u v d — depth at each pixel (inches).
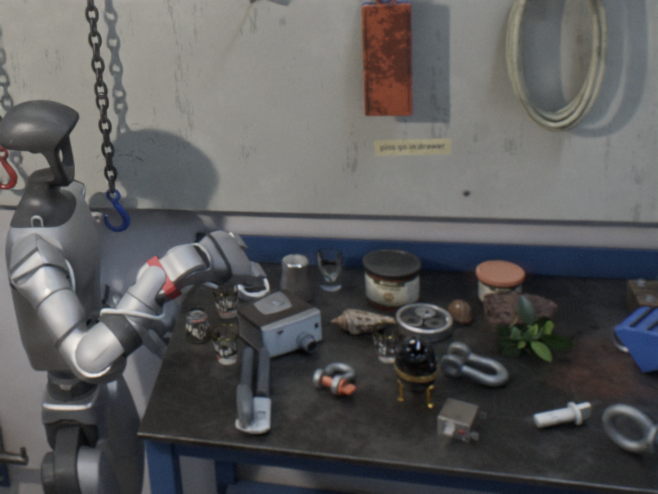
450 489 74.63
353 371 57.65
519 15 57.71
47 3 70.39
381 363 58.91
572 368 56.09
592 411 52.31
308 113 66.60
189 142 70.31
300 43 65.17
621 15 58.10
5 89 73.95
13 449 88.24
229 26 66.42
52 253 56.73
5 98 74.22
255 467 80.01
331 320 64.21
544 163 62.46
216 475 79.09
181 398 58.09
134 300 52.30
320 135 66.84
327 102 65.90
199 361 61.58
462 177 64.53
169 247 75.79
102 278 78.83
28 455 87.87
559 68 60.25
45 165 75.02
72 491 61.38
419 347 53.51
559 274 65.82
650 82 58.79
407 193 66.15
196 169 70.84
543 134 61.89
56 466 62.07
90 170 73.83
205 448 55.63
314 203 68.65
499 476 48.72
